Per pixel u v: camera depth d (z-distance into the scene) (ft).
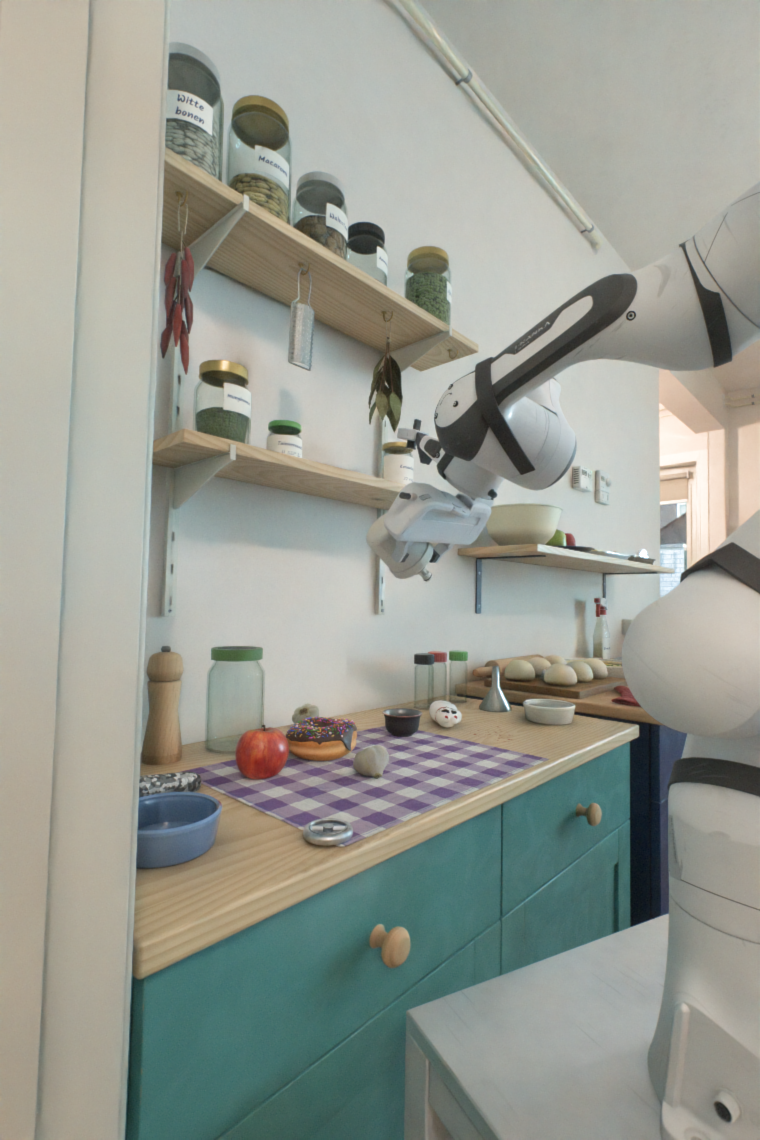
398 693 4.181
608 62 5.025
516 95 5.368
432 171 4.629
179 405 2.904
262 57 3.385
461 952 2.153
